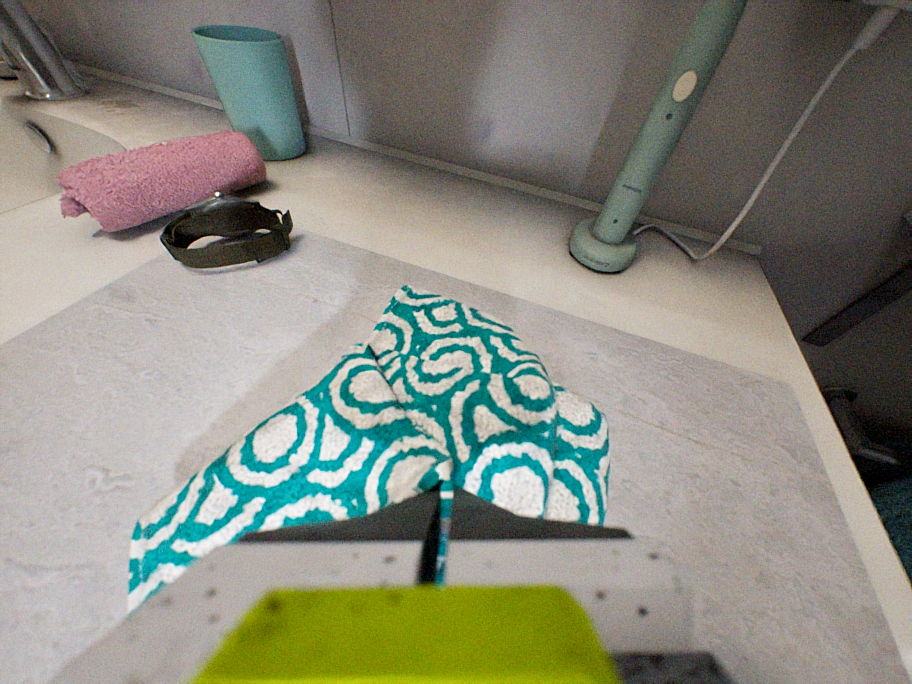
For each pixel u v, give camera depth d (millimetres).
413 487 108
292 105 343
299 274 246
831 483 186
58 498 139
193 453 156
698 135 303
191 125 397
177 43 405
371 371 147
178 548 117
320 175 353
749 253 351
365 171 372
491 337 166
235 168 288
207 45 284
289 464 130
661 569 51
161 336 197
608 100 307
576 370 217
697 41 189
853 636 140
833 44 241
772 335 266
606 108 312
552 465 128
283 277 242
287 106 337
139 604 111
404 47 330
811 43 244
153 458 153
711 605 141
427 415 139
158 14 388
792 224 328
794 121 276
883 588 154
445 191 363
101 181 227
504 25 294
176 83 445
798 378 238
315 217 300
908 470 384
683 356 237
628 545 57
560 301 263
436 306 183
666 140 223
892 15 189
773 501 174
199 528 119
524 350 159
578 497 137
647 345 240
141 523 125
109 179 230
